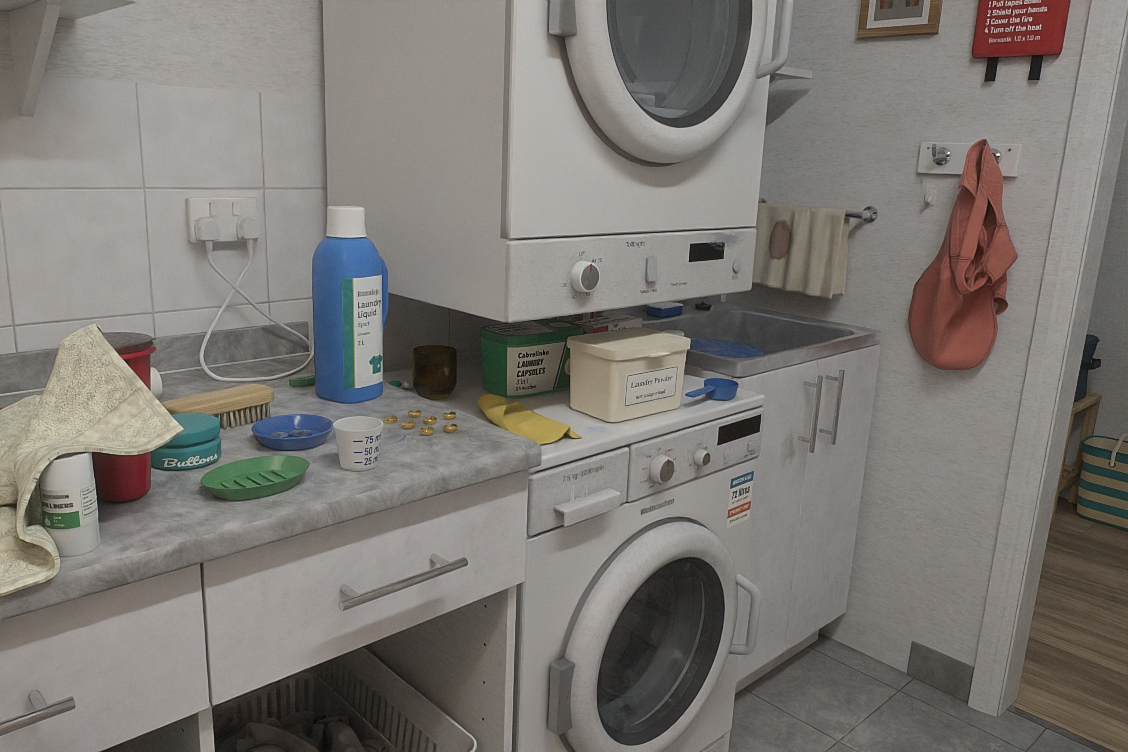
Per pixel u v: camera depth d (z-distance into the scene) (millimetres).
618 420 1431
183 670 901
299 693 1665
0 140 1231
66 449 784
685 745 1707
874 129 2120
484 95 1205
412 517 1067
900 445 2184
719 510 1618
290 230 1556
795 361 1881
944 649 2174
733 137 1507
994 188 1874
